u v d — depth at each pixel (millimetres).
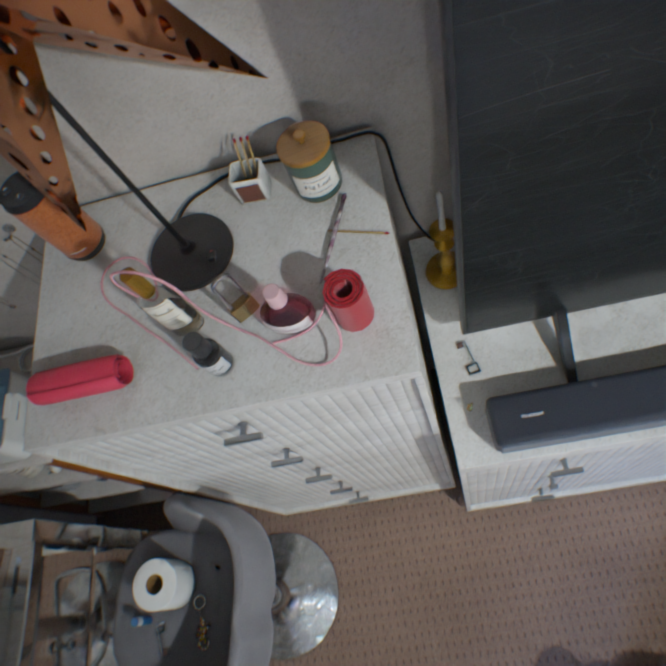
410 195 1101
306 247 840
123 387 800
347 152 892
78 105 809
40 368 868
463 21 433
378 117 904
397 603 1804
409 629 1768
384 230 819
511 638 1695
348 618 1821
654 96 534
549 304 947
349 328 757
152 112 838
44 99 567
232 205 905
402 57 806
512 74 487
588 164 615
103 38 510
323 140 785
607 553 1722
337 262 817
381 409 917
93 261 928
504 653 1685
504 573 1766
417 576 1821
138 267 901
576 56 478
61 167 627
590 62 486
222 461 1109
